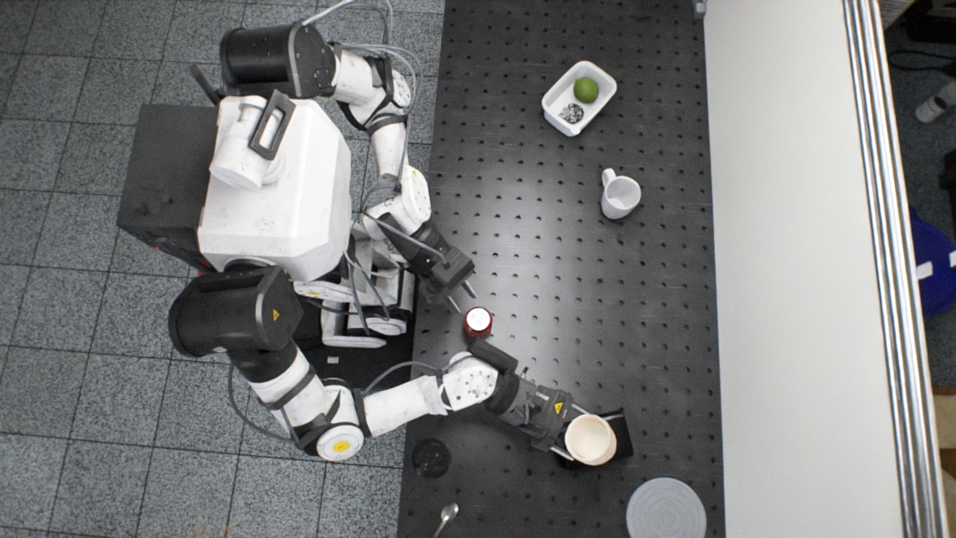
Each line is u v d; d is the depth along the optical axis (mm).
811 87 1040
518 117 1545
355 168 2366
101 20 2563
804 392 1006
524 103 1556
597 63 1586
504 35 1610
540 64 1586
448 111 1551
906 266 766
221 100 893
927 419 716
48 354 2180
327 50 1005
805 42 1068
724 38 1461
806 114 1052
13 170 2376
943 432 1165
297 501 2042
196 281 867
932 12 1322
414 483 1313
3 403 2135
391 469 2068
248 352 826
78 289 2244
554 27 1616
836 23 971
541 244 1455
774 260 1142
